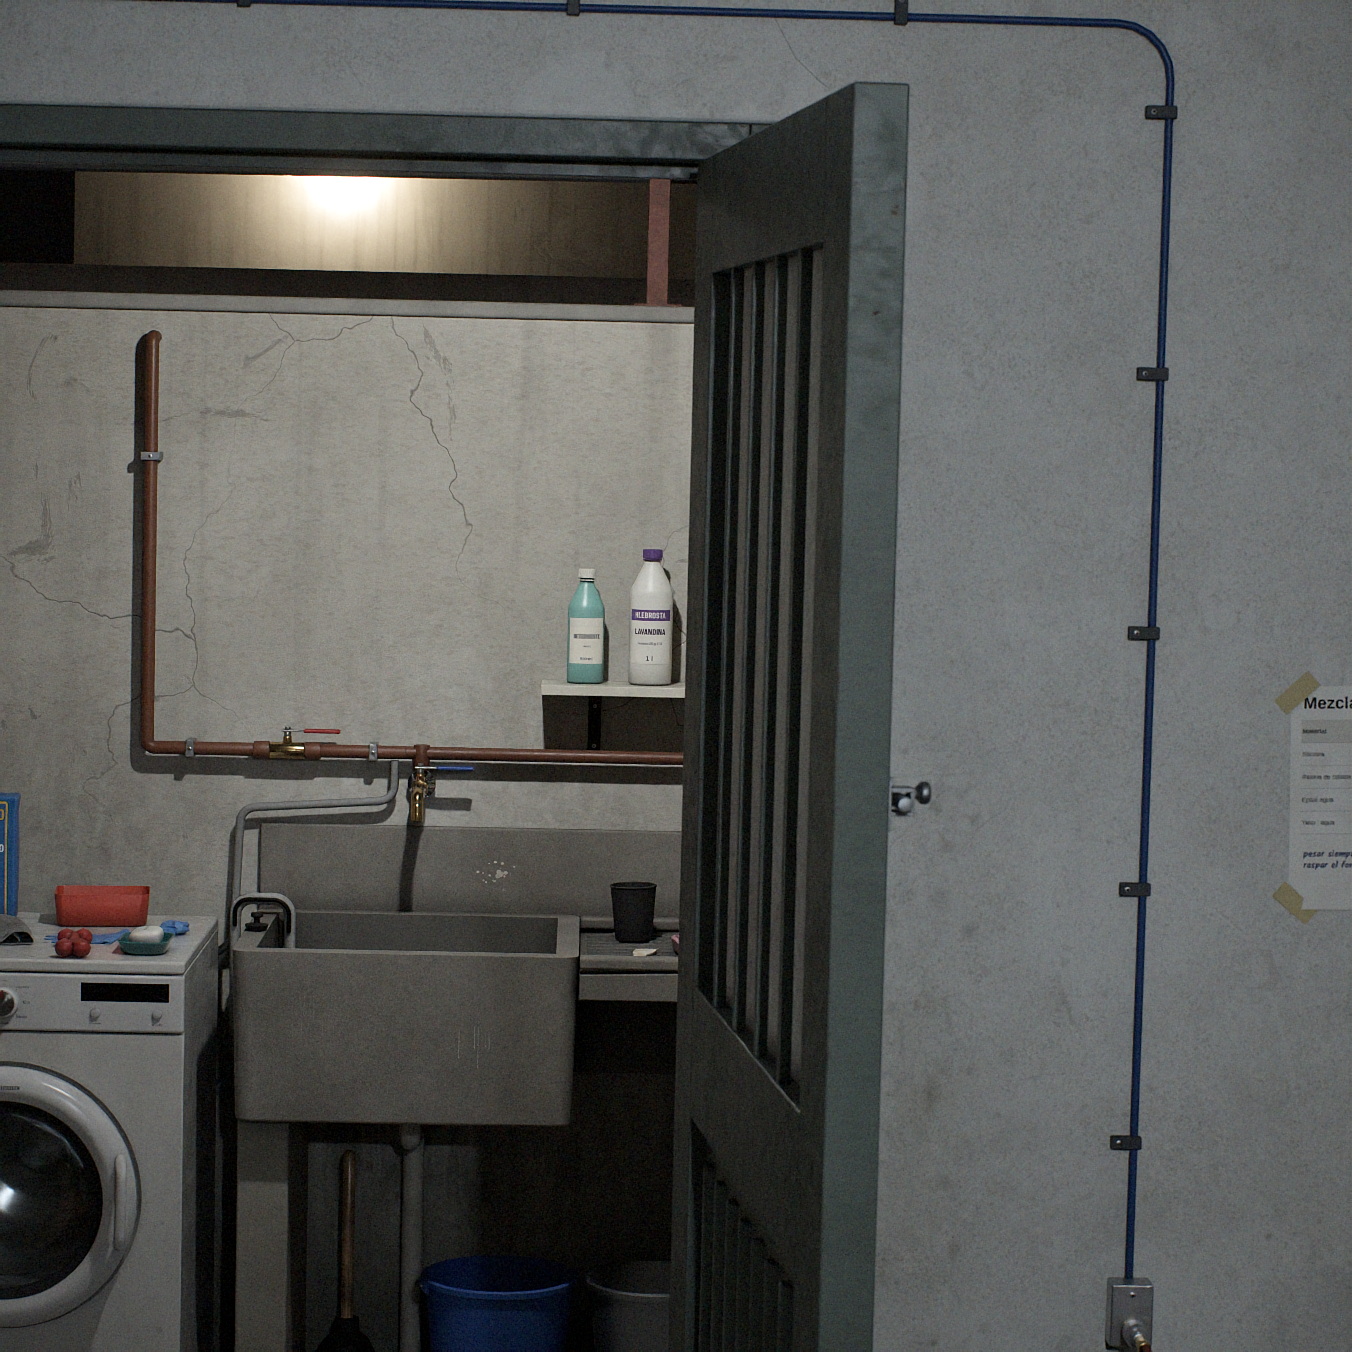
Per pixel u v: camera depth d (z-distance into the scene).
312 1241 6.521
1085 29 3.165
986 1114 3.238
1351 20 3.171
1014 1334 3.255
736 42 3.157
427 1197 6.521
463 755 6.408
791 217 2.625
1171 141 3.167
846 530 2.398
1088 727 3.214
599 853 6.461
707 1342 3.069
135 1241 5.890
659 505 6.435
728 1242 2.925
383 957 5.941
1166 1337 3.259
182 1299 5.931
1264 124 3.176
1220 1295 3.258
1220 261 3.185
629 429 6.423
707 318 3.071
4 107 3.144
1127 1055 3.238
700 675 3.083
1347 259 3.188
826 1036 2.426
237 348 6.392
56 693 6.431
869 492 2.398
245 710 6.443
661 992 5.958
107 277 9.940
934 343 3.183
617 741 6.466
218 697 6.439
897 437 2.398
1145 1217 3.250
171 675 6.434
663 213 6.449
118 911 6.229
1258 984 3.236
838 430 2.413
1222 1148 3.247
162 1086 5.871
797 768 2.625
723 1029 2.913
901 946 3.224
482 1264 6.327
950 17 3.152
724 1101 2.902
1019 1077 3.237
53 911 6.461
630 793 6.474
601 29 3.153
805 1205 2.500
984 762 3.213
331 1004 5.947
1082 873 3.224
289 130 3.152
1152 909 3.228
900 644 3.203
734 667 3.002
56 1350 5.901
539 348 6.407
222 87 3.148
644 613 6.341
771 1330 2.716
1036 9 3.163
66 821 6.449
